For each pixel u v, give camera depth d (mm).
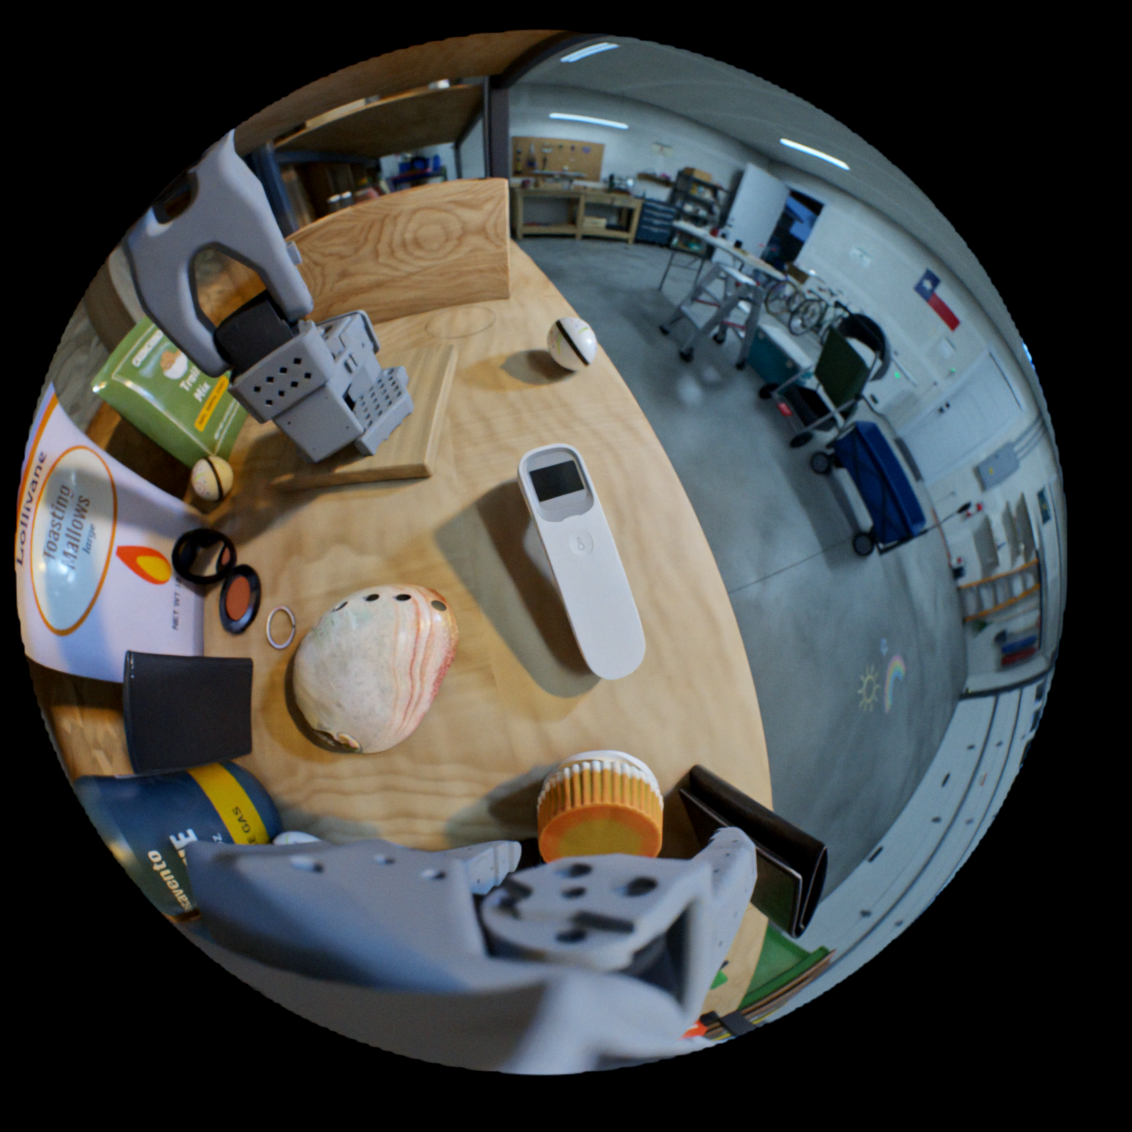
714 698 150
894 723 914
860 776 822
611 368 240
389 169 776
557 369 236
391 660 131
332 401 118
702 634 164
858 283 1443
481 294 272
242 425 213
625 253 2825
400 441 182
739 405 1676
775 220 1977
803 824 773
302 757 124
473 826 121
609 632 139
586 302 2044
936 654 1057
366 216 133
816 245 1637
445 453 200
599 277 2319
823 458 1423
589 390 227
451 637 155
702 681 154
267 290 57
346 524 179
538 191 2116
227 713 106
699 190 1939
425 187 236
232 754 99
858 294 1577
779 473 1489
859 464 1153
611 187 2113
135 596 71
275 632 150
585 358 207
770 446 1564
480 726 143
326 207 397
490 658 156
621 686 153
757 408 1690
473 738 140
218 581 150
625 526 186
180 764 54
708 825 98
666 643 162
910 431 1854
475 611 164
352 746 119
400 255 193
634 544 182
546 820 90
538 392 224
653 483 198
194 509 157
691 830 120
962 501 1158
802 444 1533
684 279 2593
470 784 131
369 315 252
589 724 145
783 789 878
